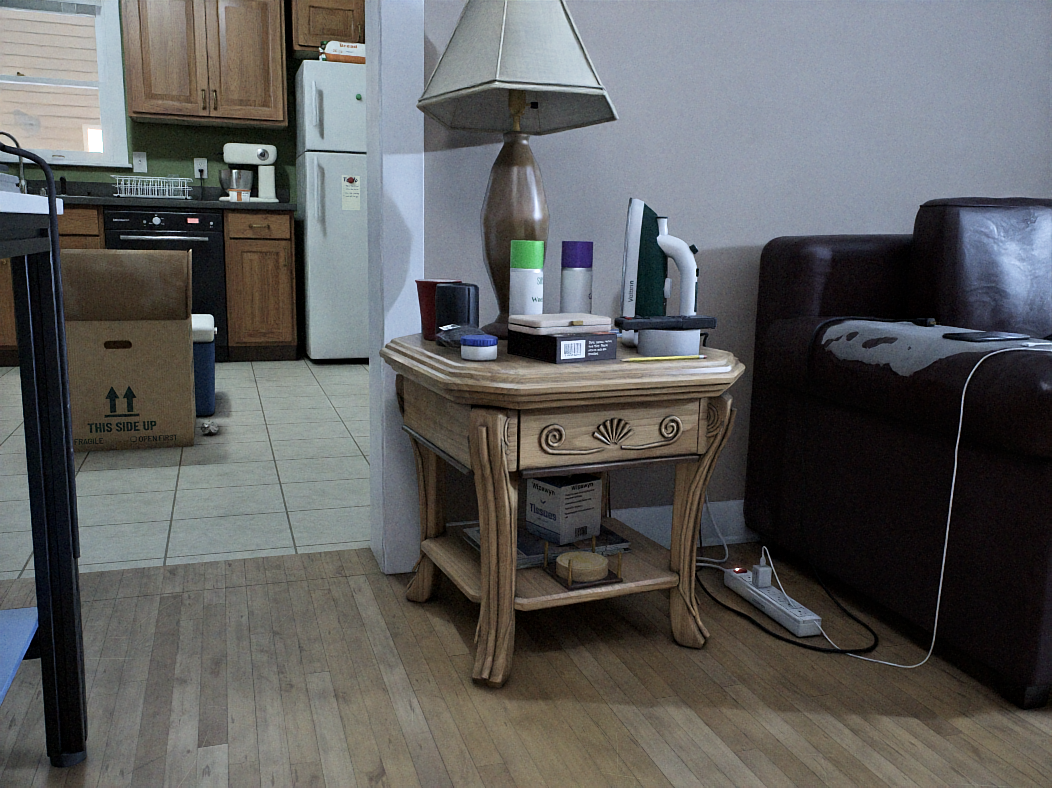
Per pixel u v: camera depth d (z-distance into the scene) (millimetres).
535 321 1610
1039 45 2520
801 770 1437
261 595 2060
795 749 1494
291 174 5897
